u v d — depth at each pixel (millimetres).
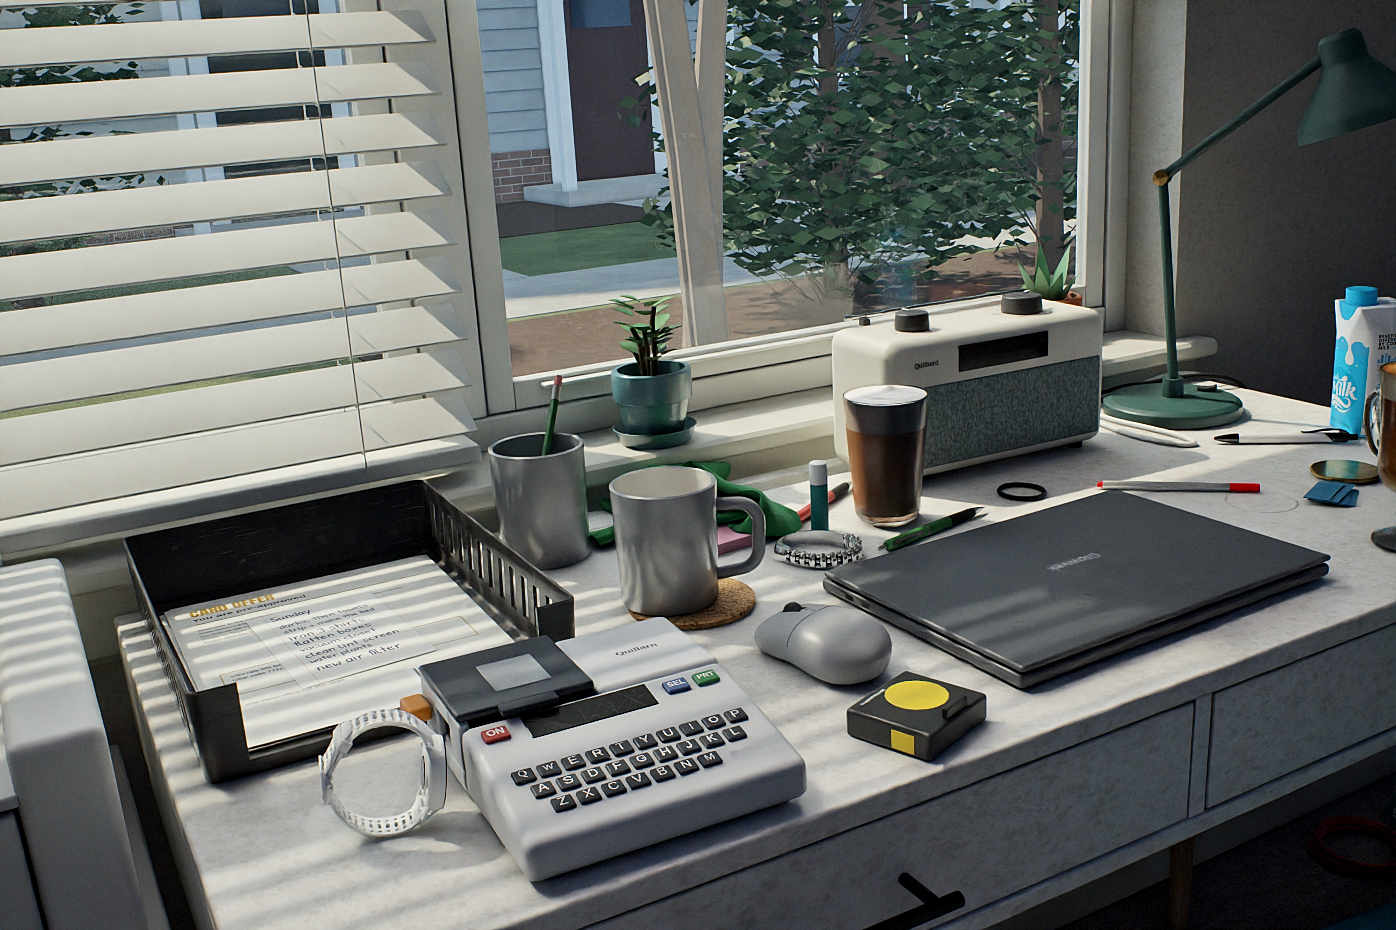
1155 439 1392
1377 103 1266
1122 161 1672
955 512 1225
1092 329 1350
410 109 1237
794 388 1514
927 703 830
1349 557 1066
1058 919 1805
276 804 794
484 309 1321
